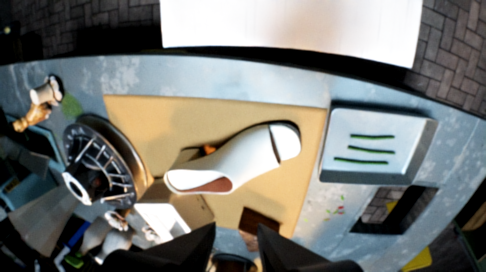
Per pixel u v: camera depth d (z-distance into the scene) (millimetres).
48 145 538
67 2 1142
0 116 1164
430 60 853
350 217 395
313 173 358
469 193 289
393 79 678
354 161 318
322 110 298
